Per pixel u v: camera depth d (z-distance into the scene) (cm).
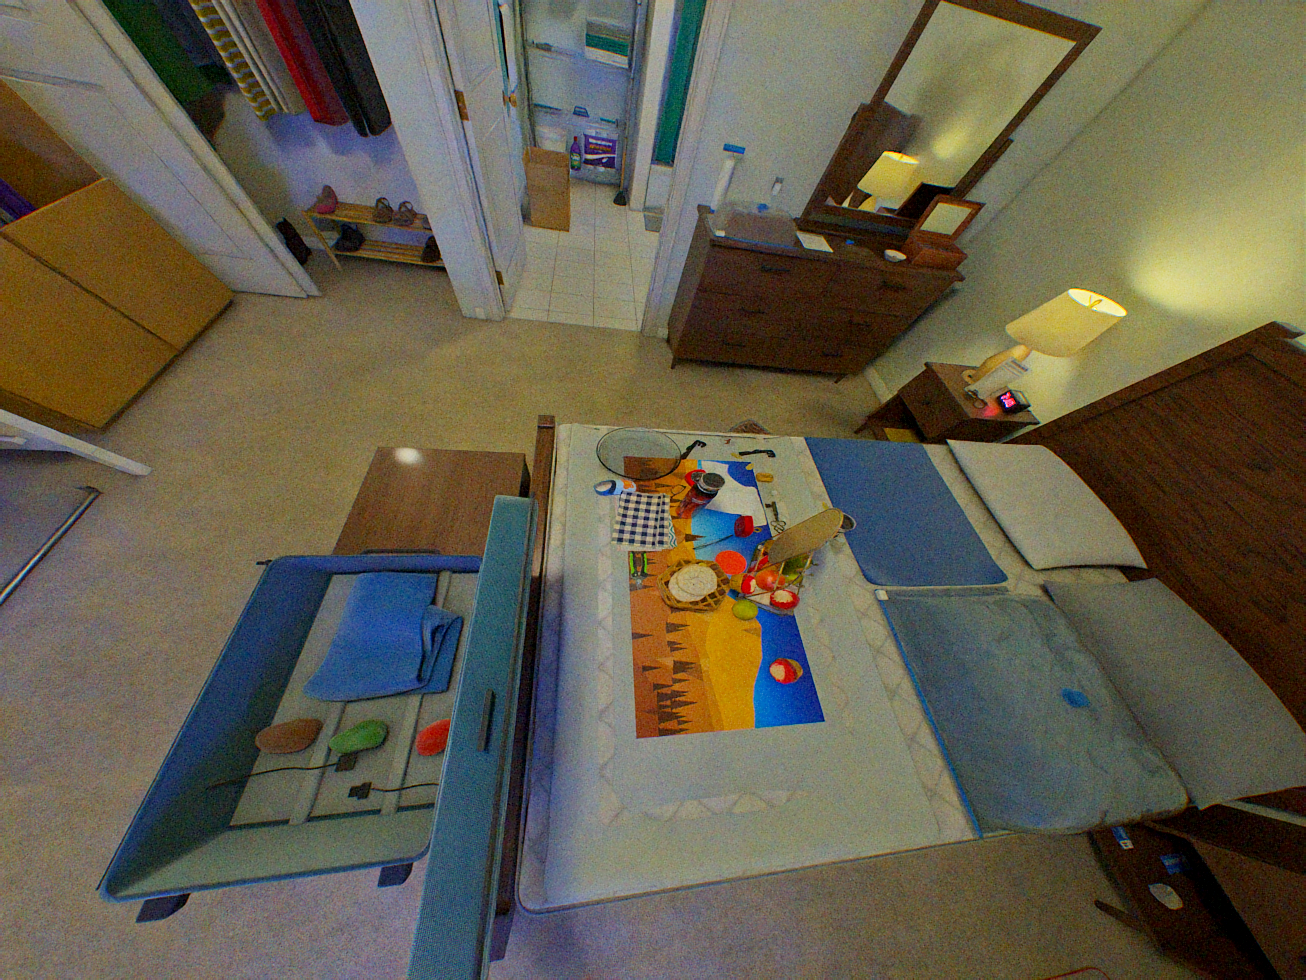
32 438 112.5
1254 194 108.9
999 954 103.6
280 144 186.7
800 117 140.8
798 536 81.6
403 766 69.8
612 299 259.4
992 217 178.8
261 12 124.4
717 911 99.3
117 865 48.5
